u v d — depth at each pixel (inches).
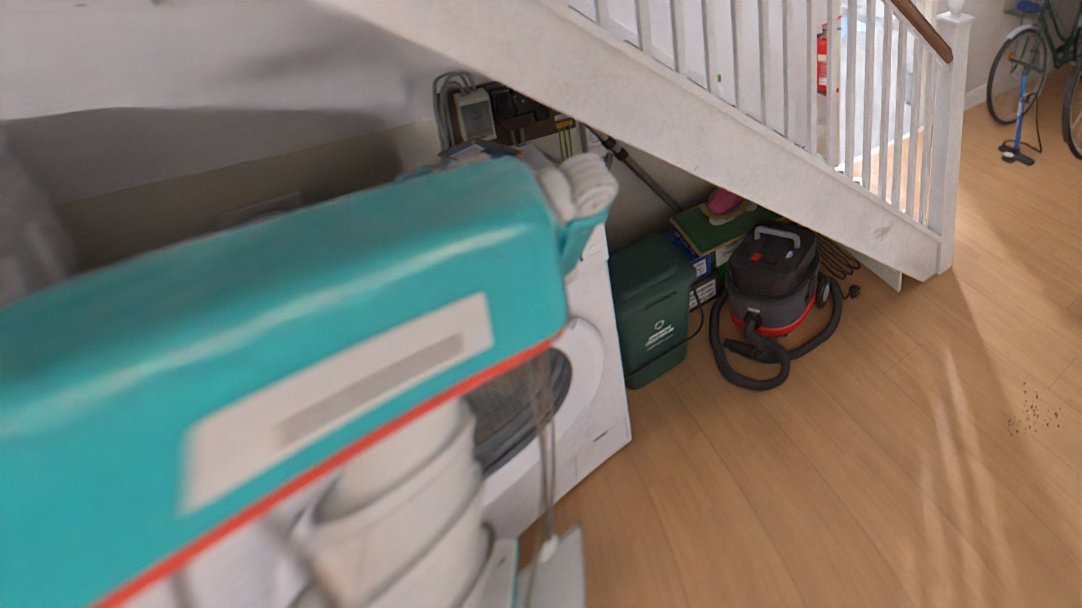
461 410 42.53
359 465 38.58
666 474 68.82
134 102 63.01
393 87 72.09
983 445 73.59
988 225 115.81
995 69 144.55
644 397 77.81
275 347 31.71
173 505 32.28
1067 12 195.71
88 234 64.67
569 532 60.51
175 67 63.23
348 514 38.86
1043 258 107.53
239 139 66.37
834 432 74.45
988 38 165.17
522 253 37.22
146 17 61.83
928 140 91.70
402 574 41.02
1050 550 63.49
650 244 83.68
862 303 95.41
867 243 86.78
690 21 98.29
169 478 31.85
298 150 68.62
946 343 88.58
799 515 65.23
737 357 84.61
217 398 31.47
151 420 30.84
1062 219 118.86
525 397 67.34
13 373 30.12
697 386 79.78
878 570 61.13
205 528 33.17
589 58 51.84
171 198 65.73
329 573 39.76
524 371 69.87
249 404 31.99
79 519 31.19
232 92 65.14
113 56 61.84
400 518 40.09
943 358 85.99
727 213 98.34
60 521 30.99
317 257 32.97
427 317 34.64
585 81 52.07
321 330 32.31
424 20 42.67
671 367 81.99
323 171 70.26
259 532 50.67
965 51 91.64
